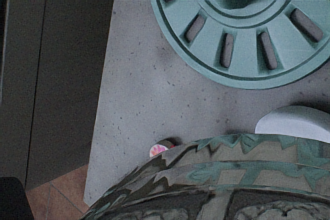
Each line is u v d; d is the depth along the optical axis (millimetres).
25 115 480
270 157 61
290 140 69
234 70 303
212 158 63
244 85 295
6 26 424
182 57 328
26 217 65
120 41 381
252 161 60
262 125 258
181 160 66
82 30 515
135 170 72
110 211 54
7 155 477
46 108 507
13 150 482
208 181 54
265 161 59
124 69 381
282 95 285
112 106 396
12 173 492
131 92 378
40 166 529
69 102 536
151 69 360
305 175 55
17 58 447
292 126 251
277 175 54
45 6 458
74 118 553
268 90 291
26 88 469
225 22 300
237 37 298
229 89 312
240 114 308
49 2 461
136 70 371
